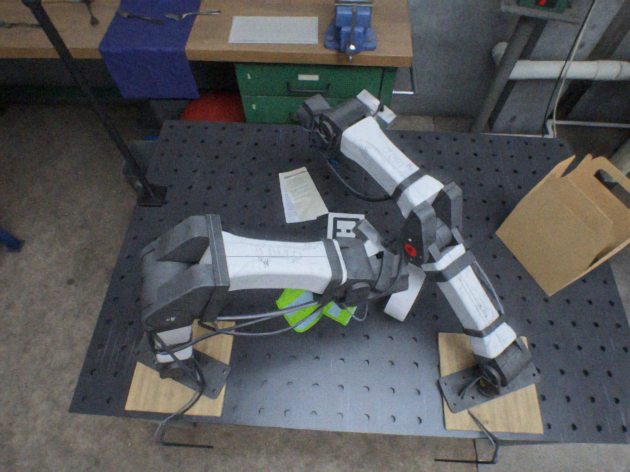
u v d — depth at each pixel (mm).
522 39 1415
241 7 1202
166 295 427
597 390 780
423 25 1734
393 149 638
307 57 1112
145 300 446
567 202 854
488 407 756
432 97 2084
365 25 1009
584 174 783
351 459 1381
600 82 1942
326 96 1277
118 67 1156
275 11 1192
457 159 1069
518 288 887
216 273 418
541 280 878
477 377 723
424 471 1364
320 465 1371
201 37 1128
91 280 1705
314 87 1247
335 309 855
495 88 1615
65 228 1831
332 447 1399
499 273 905
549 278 853
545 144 1101
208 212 980
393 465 1372
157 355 628
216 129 1116
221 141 1096
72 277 1711
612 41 1730
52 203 1900
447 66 1913
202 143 1090
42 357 1542
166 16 1177
